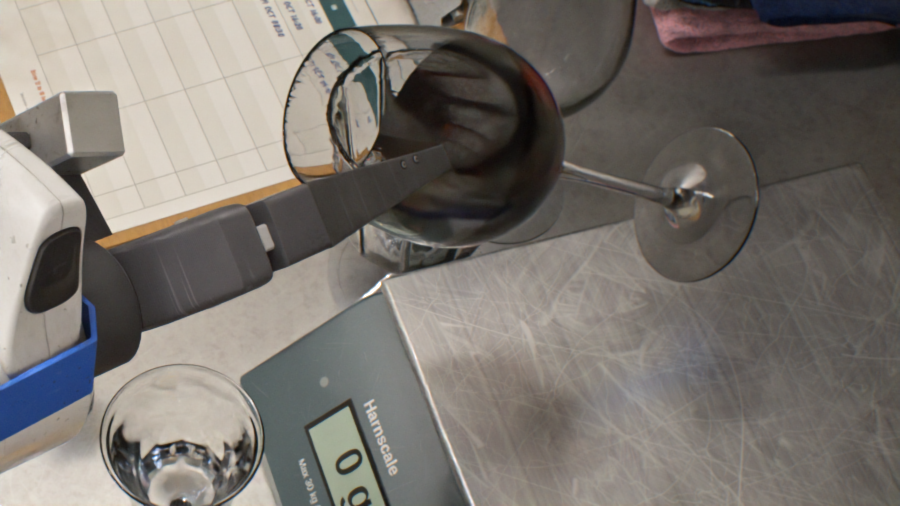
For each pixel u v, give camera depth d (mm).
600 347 1042
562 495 998
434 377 1035
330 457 1073
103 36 1288
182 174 1231
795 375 1030
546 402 1026
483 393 1029
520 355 1040
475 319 1052
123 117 1255
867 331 1043
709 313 1051
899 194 1216
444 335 1048
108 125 731
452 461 1011
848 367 1032
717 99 1256
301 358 1104
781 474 1001
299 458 1088
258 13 1295
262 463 1132
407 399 1053
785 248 1070
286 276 1196
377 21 1289
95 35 1289
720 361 1035
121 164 1236
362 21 1290
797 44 1277
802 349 1038
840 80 1261
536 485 1001
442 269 1069
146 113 1256
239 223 726
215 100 1260
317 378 1093
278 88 1263
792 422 1016
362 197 769
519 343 1044
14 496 1125
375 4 1297
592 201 1218
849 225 1077
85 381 709
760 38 1273
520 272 1066
